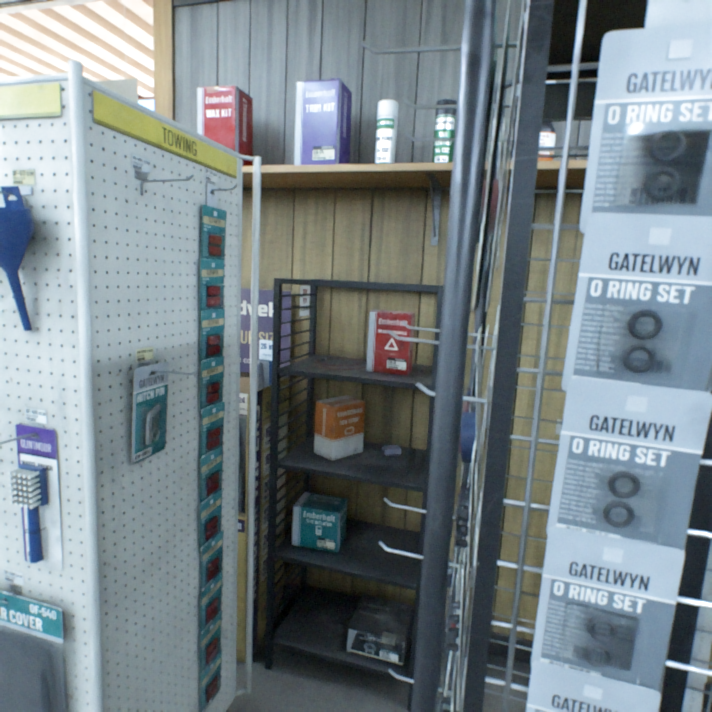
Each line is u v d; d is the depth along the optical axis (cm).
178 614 114.8
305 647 170.6
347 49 173.7
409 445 186.8
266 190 189.5
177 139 98.9
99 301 83.7
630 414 32.5
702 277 30.3
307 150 159.7
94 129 79.5
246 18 182.6
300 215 186.8
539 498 175.5
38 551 88.7
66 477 86.9
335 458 167.9
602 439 33.3
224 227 117.1
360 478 155.1
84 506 86.6
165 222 98.1
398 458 172.5
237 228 124.5
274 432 161.6
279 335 157.3
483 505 37.1
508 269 34.4
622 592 34.2
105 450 88.1
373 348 159.0
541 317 167.2
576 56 31.5
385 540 180.4
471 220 31.3
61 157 78.1
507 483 178.1
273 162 187.1
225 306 122.4
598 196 31.6
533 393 171.3
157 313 98.2
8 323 86.0
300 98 158.2
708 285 30.3
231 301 124.9
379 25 169.6
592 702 35.8
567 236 161.6
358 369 163.4
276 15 179.2
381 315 156.8
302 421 198.2
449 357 32.6
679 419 31.7
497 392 35.7
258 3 180.5
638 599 34.0
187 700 121.9
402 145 172.7
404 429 186.4
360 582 200.4
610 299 32.0
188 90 193.1
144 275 93.7
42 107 77.5
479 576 38.0
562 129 157.8
